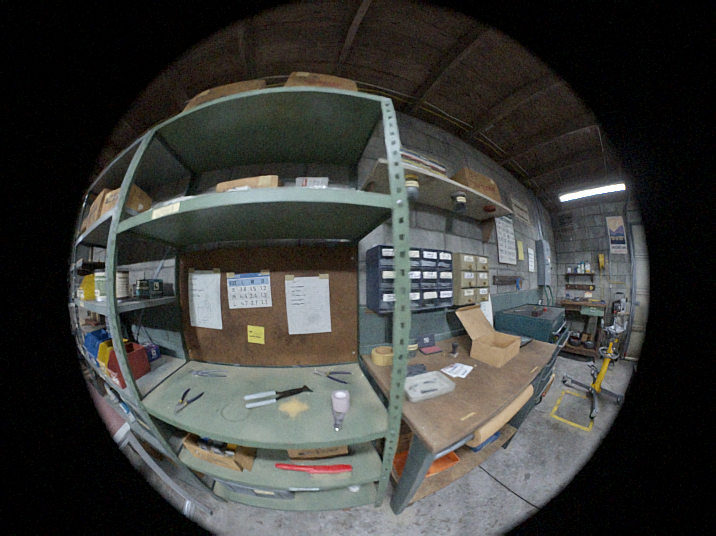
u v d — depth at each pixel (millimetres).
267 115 371
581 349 921
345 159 721
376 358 711
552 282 1682
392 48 347
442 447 250
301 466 367
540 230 1399
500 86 368
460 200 700
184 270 570
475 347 656
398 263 357
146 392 209
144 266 481
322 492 433
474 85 485
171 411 222
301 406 461
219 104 231
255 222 467
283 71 483
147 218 192
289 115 399
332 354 773
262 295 688
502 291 1147
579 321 1253
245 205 339
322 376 671
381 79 648
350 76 625
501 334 704
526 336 697
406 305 364
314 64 479
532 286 1363
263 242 701
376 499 377
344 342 787
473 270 806
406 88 710
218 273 628
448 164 980
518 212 1268
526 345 639
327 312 764
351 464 443
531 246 1359
